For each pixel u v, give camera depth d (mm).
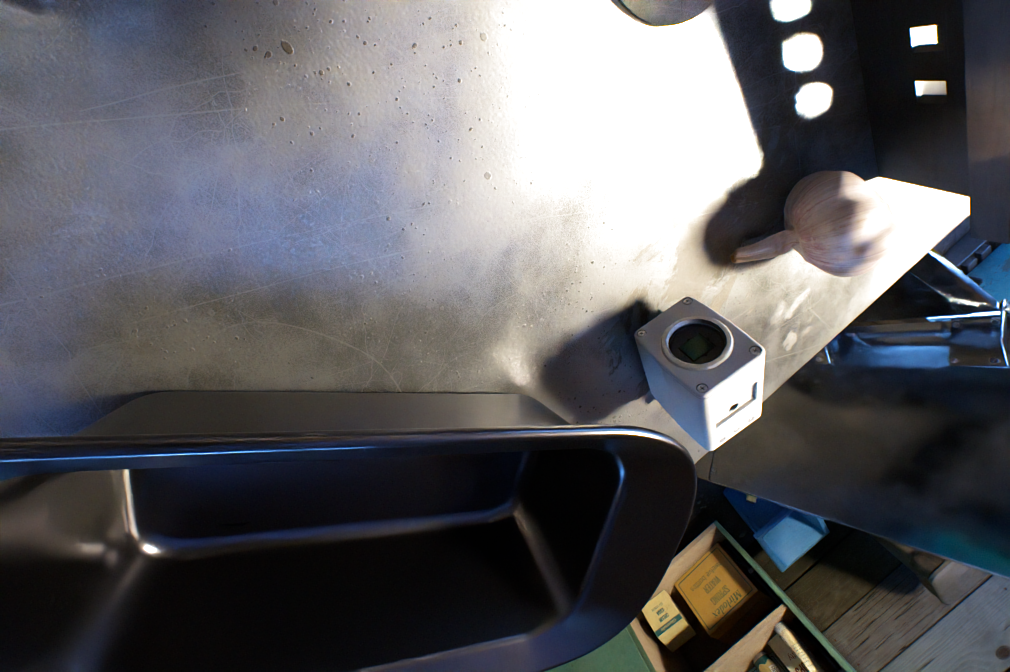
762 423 1218
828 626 1788
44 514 140
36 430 161
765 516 1710
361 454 131
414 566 221
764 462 1171
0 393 153
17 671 138
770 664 1533
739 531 2077
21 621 137
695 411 198
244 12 133
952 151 203
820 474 1039
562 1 160
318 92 148
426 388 208
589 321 223
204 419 147
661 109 189
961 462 830
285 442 117
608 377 243
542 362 224
